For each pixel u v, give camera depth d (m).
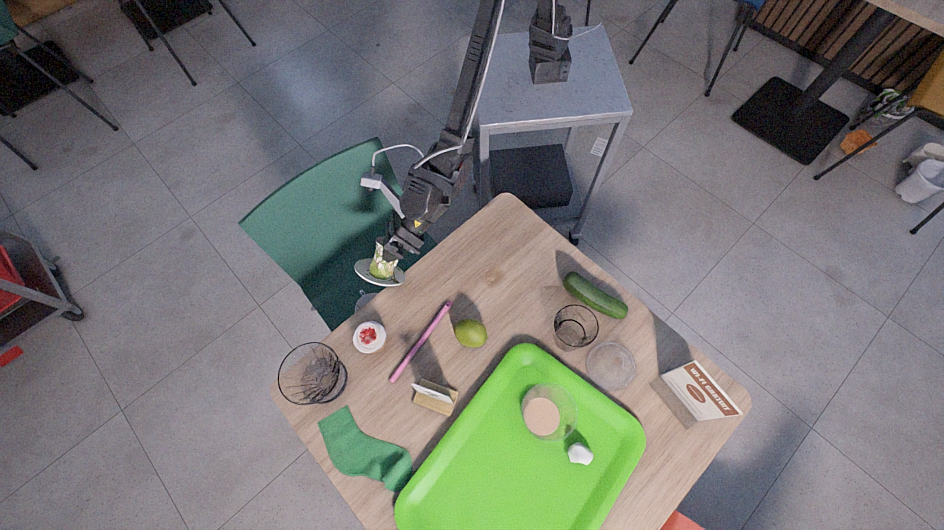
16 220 1.882
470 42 0.693
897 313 1.623
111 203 1.910
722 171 1.913
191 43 2.343
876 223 1.787
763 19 2.217
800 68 2.168
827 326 1.608
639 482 0.747
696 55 2.222
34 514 1.400
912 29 1.828
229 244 1.809
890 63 1.955
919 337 1.583
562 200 1.557
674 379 0.775
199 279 1.744
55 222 1.874
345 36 2.340
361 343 0.817
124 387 1.567
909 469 1.402
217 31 2.380
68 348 1.633
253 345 1.623
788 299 1.655
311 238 1.098
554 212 1.587
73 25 2.427
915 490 1.376
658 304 1.658
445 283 0.913
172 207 1.894
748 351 1.575
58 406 1.544
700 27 2.311
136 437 1.494
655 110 2.071
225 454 1.465
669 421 0.788
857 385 1.516
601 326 0.866
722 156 1.948
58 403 1.548
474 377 0.829
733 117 2.022
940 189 1.697
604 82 1.126
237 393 1.550
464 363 0.840
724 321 1.624
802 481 1.394
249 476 1.434
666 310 1.647
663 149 1.972
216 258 1.783
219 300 1.703
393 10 2.423
